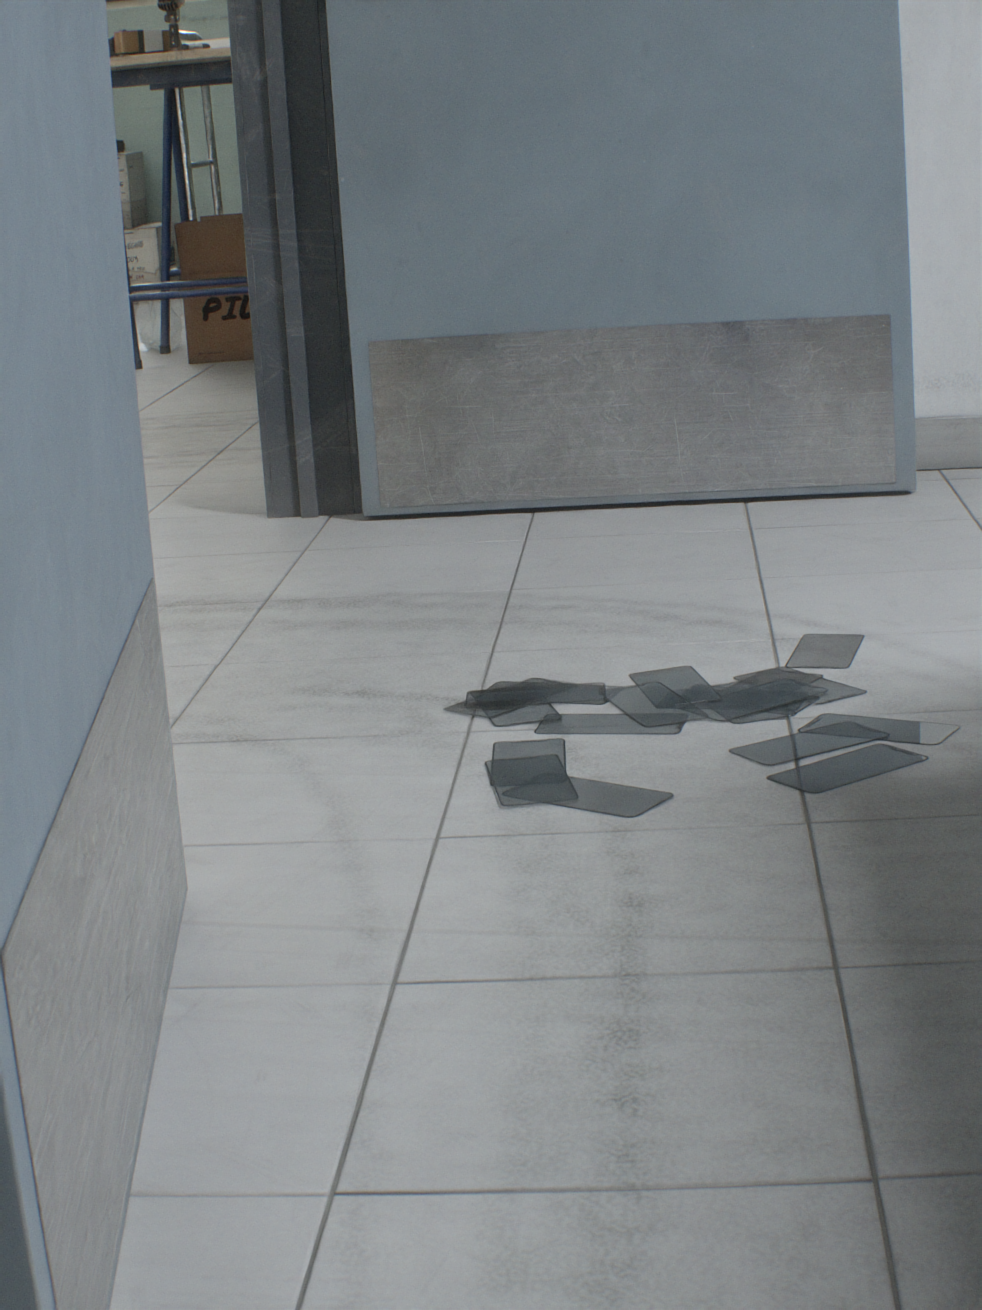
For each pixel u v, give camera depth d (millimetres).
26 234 1095
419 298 3079
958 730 1981
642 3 2959
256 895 1682
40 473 1094
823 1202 1157
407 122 3021
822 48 2955
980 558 2674
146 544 1577
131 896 1317
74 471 1221
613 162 3014
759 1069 1324
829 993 1429
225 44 5617
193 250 5305
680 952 1516
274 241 3143
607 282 3055
